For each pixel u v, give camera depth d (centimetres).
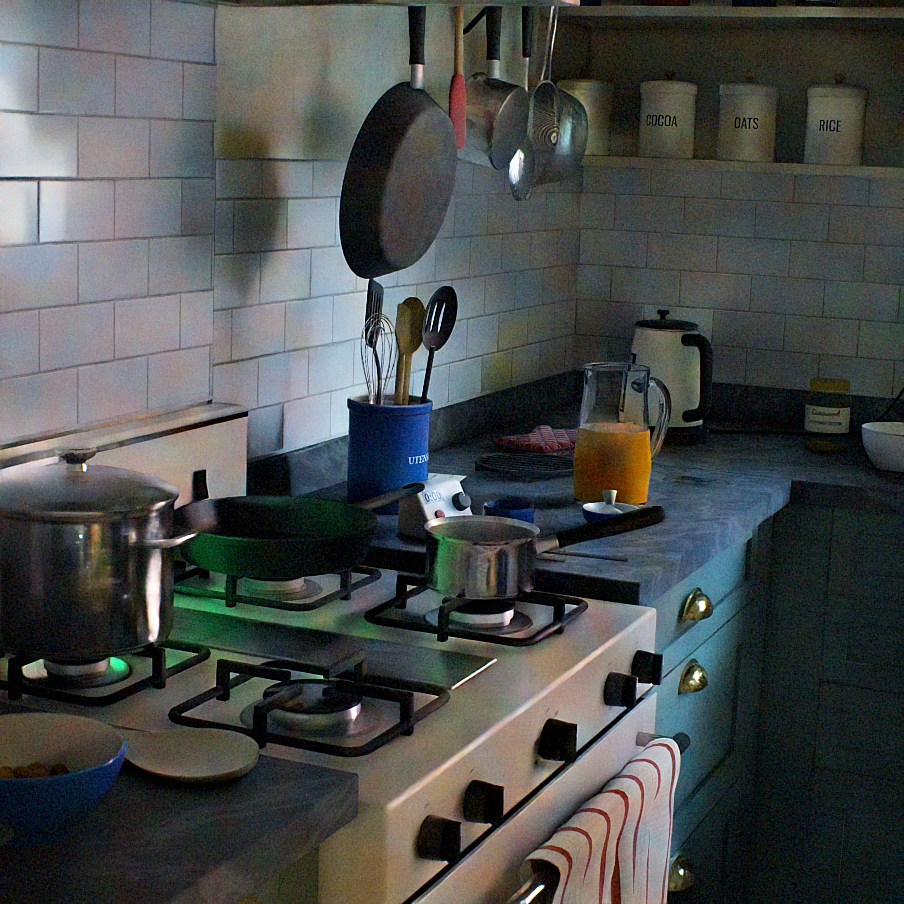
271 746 159.8
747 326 352.6
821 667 296.7
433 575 201.0
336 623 201.9
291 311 255.1
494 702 175.1
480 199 314.9
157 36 216.3
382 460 247.8
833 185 341.4
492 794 161.7
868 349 343.2
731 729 286.7
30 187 196.5
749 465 301.3
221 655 187.6
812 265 345.4
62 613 168.4
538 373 351.1
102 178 208.9
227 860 127.5
